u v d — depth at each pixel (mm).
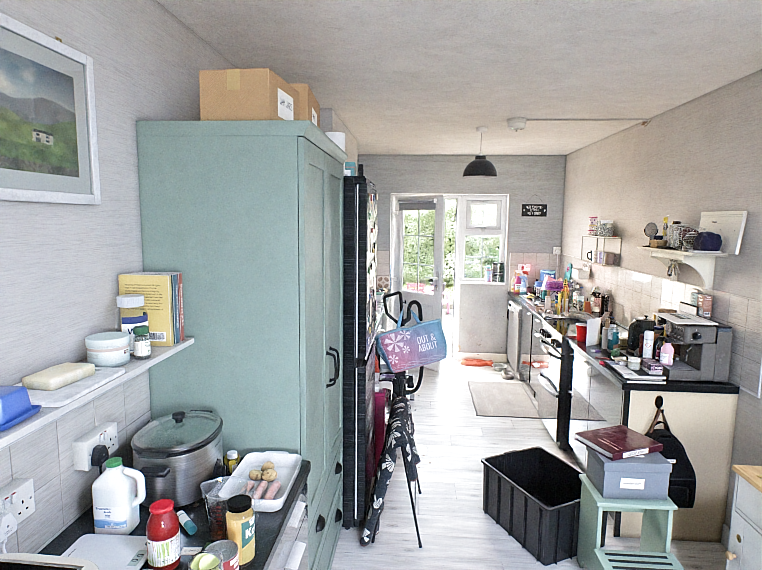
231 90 1746
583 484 2548
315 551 2056
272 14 1935
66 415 1382
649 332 2953
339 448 2608
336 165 2333
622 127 4167
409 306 3948
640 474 2334
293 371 1767
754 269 2573
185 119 2062
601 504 2315
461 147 5419
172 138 1698
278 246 1716
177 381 1804
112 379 1277
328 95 3197
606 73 2655
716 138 2926
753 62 2446
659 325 3253
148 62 1775
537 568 2568
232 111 1755
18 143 1197
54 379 1157
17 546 1220
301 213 1698
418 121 4010
